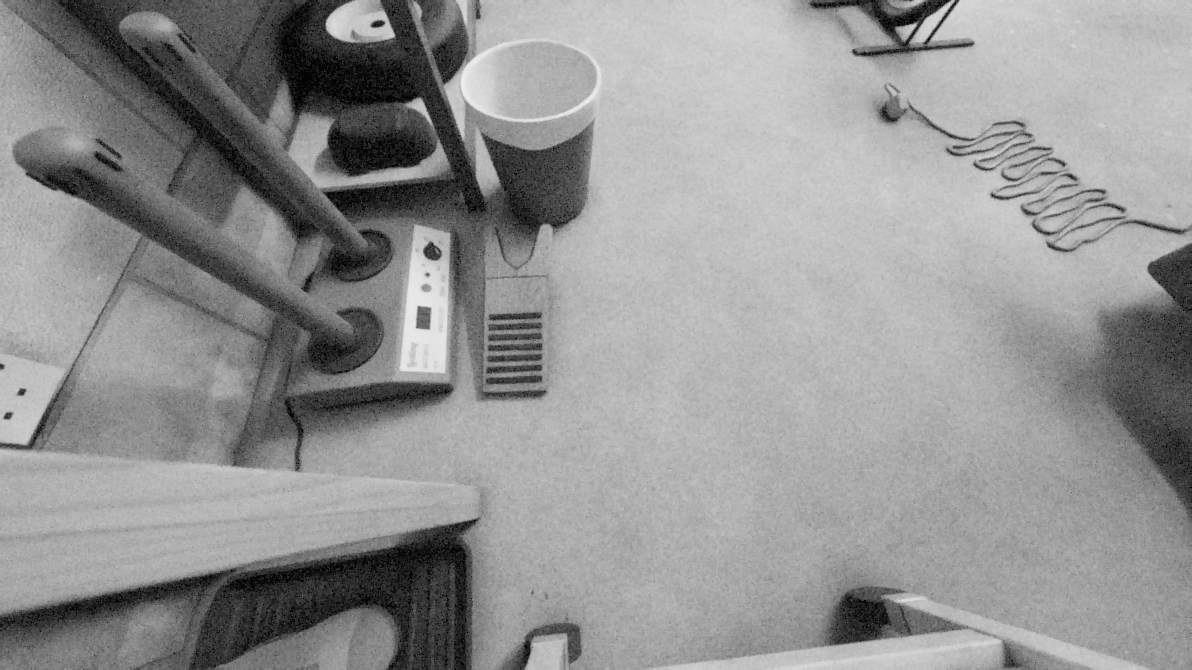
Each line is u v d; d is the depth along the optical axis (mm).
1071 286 712
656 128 928
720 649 461
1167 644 465
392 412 596
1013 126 935
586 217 790
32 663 337
